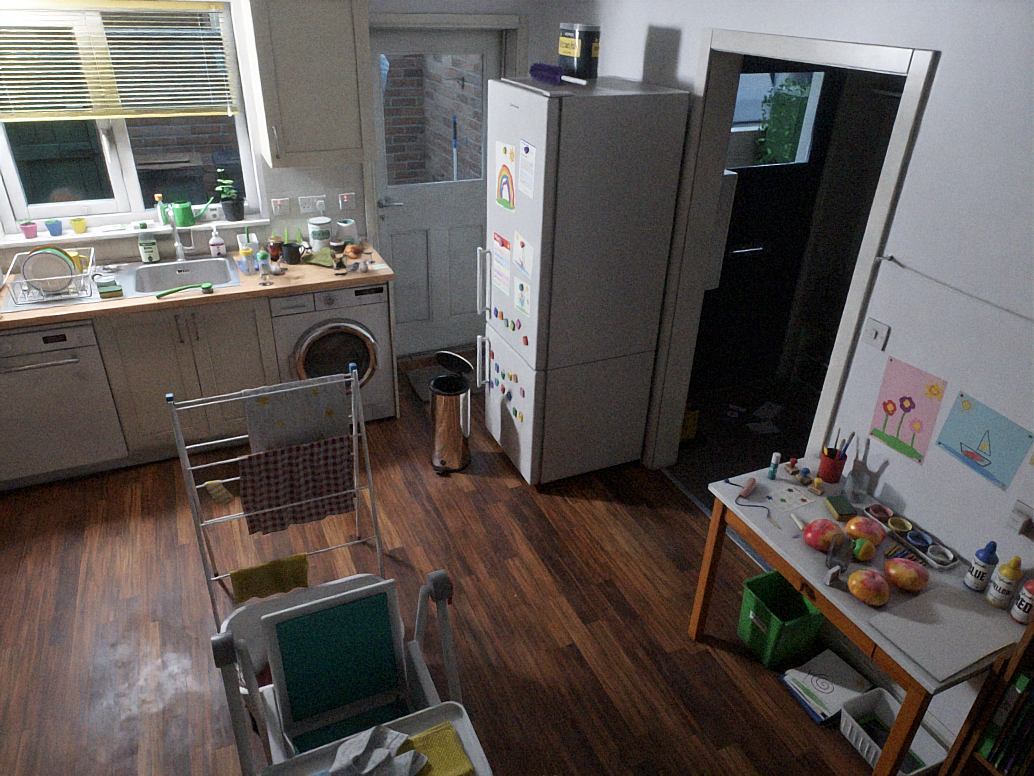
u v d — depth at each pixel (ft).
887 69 7.011
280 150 11.331
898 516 7.677
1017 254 6.259
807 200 13.530
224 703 8.236
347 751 5.219
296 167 12.653
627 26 10.832
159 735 7.873
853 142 13.343
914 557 7.225
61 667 8.604
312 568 10.143
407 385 14.785
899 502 7.839
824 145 13.091
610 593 9.883
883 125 13.444
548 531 10.965
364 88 11.423
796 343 15.245
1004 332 6.479
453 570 10.184
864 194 14.068
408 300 15.424
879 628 6.368
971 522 7.103
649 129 9.627
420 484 11.897
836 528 7.244
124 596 9.599
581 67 9.952
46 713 8.071
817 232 13.928
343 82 11.282
